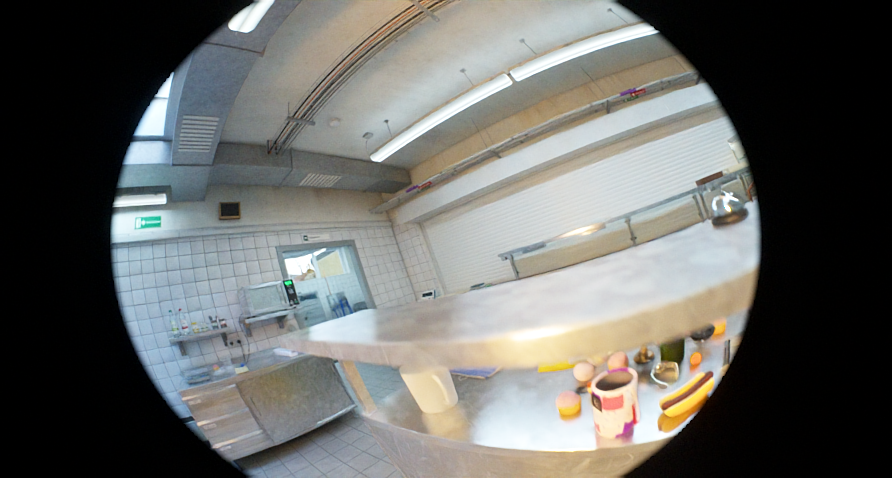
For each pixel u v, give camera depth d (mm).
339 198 3469
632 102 1917
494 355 220
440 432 489
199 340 1447
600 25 1143
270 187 2629
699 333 359
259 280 2206
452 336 262
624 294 191
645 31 812
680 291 131
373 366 3480
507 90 2239
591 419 351
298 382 1624
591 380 506
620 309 163
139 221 1203
